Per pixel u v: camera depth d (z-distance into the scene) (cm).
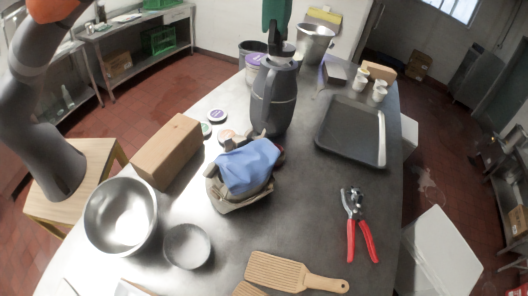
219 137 61.0
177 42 251.8
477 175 216.6
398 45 391.7
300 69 106.4
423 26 344.3
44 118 106.7
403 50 394.3
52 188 34.8
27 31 11.9
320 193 56.7
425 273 88.5
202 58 267.2
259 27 224.3
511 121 225.4
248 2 206.3
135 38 209.7
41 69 20.0
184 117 53.7
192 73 235.7
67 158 40.6
